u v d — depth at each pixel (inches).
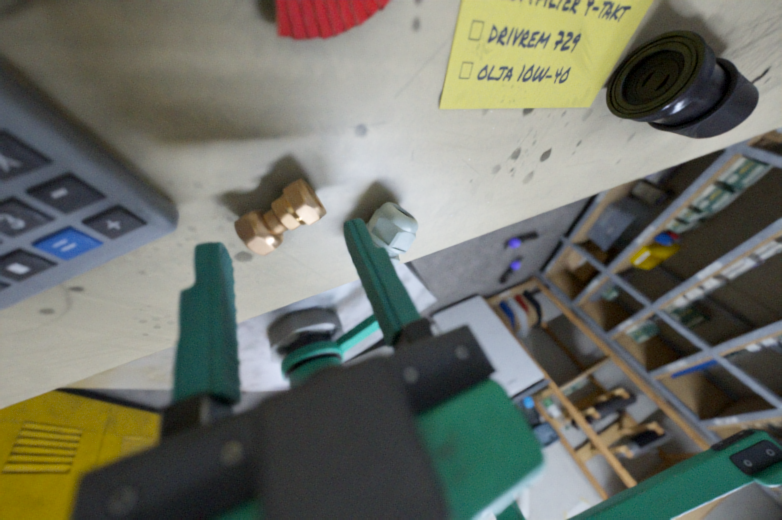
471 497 2.45
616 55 7.01
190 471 2.27
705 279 58.42
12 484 32.87
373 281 4.57
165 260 5.81
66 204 3.88
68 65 3.37
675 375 72.45
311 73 4.51
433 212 8.51
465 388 3.13
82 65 3.42
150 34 3.47
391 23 4.48
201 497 2.18
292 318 21.15
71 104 3.62
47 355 6.25
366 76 4.90
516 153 8.16
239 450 2.41
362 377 2.22
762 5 8.10
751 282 63.83
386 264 4.84
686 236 72.21
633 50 7.20
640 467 79.02
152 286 6.13
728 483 10.52
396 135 6.01
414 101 5.62
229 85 4.17
